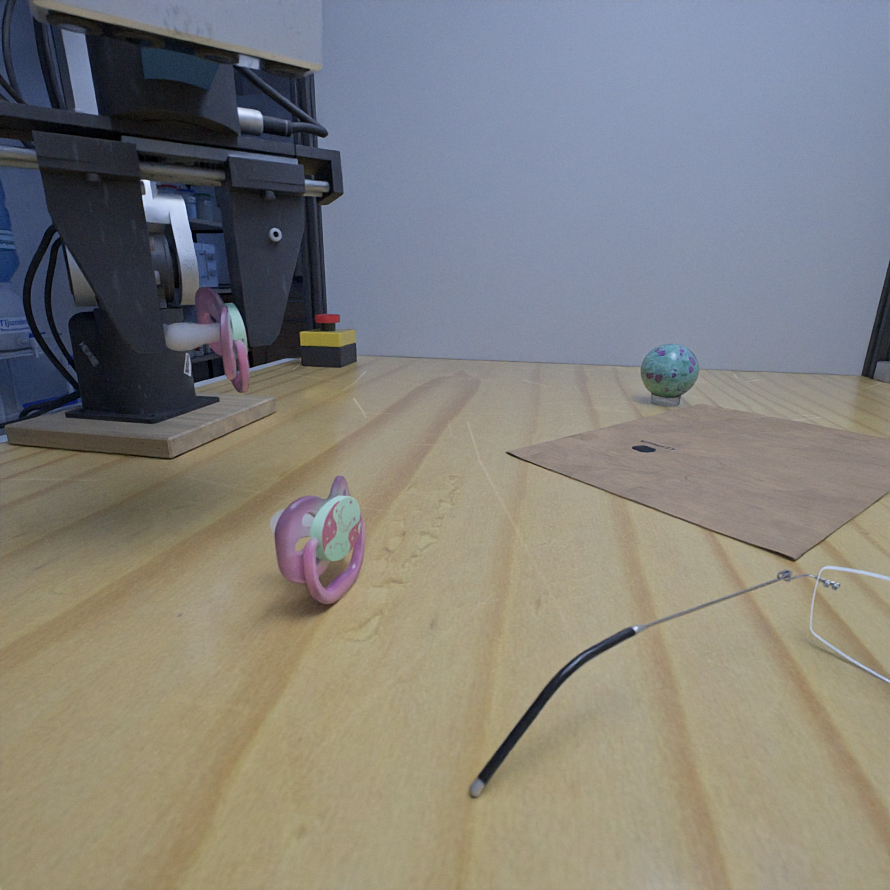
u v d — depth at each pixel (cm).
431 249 87.6
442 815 13.4
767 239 76.9
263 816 13.3
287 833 12.9
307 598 22.5
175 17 17.0
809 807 13.7
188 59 19.9
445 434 46.8
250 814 13.4
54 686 17.5
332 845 12.7
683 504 32.1
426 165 84.0
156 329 23.1
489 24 76.7
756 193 75.6
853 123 70.9
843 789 14.2
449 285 88.7
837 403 60.5
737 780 14.4
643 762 14.9
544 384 70.1
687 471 37.8
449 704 16.9
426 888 11.8
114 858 12.3
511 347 89.4
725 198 76.6
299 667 18.5
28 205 234.4
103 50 20.6
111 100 21.0
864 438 46.2
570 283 84.4
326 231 90.5
